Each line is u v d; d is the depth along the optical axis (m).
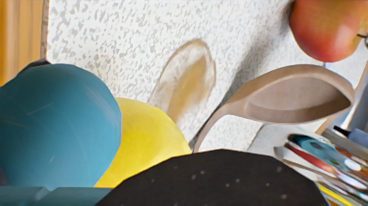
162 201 0.067
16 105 0.151
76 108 0.152
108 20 0.364
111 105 0.161
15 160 0.144
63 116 0.151
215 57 0.515
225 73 0.548
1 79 0.314
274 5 0.572
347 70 0.941
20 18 0.301
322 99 0.589
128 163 0.326
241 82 0.591
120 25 0.376
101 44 0.369
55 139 0.148
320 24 0.572
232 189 0.066
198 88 0.512
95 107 0.156
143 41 0.407
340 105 0.580
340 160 0.680
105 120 0.157
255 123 0.684
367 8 0.583
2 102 0.154
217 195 0.066
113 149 0.161
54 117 0.150
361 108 6.018
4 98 0.155
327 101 0.590
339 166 0.675
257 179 0.065
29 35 0.312
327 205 0.061
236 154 0.069
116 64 0.393
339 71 0.901
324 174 0.672
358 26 0.574
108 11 0.360
